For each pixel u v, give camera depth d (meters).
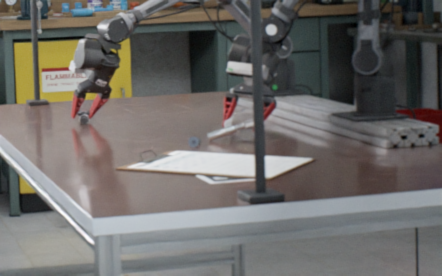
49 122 2.946
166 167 2.167
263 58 2.552
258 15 1.832
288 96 2.966
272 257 4.265
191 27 5.333
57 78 5.225
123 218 1.766
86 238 1.855
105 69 2.808
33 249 4.554
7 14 5.701
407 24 5.050
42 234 4.817
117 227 1.765
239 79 5.376
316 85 5.446
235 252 3.499
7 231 4.900
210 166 2.158
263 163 1.839
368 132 2.389
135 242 1.789
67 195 1.951
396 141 2.300
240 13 2.964
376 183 1.937
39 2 5.020
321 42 5.446
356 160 2.176
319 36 5.452
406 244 4.360
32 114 3.133
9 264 4.327
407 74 5.555
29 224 5.023
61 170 2.207
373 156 2.213
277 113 2.875
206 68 5.665
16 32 5.185
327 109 2.657
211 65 5.586
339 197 1.834
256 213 1.806
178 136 2.601
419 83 5.599
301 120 2.725
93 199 1.907
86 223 1.802
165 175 2.106
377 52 2.445
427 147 2.290
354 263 4.119
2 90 5.624
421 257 4.153
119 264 1.777
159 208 1.812
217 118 2.890
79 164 2.269
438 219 1.876
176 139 2.556
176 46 5.982
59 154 2.407
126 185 2.022
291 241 4.503
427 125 2.331
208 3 5.985
